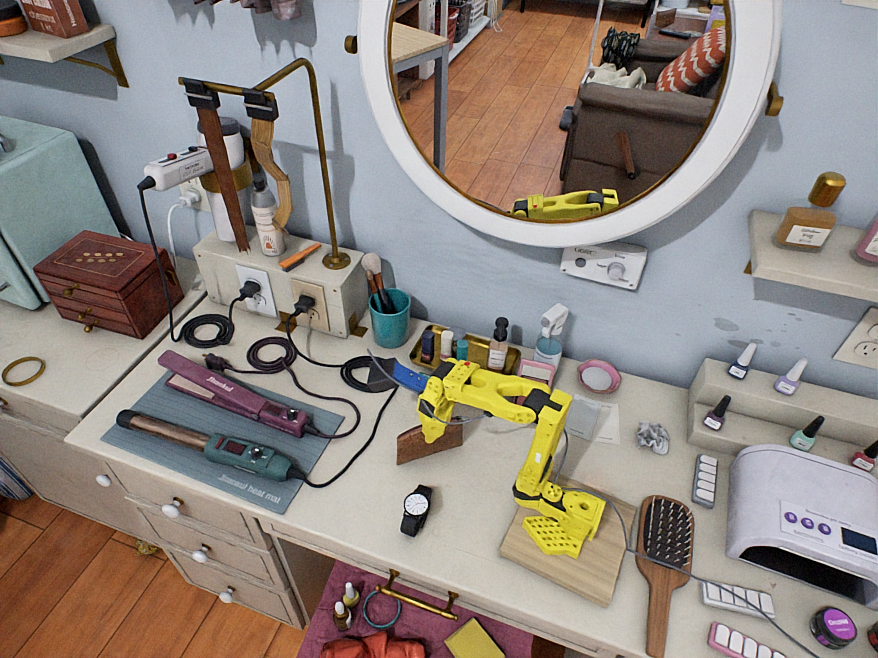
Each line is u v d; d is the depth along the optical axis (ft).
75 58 3.135
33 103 3.869
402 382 2.667
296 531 2.809
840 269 2.342
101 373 3.452
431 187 2.741
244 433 3.140
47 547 5.196
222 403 3.231
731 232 2.789
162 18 3.086
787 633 2.458
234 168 3.267
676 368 3.479
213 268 3.682
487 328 3.810
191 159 3.007
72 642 4.633
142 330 3.633
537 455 2.326
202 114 2.498
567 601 2.538
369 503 2.864
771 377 3.135
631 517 2.772
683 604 2.538
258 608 4.300
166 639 4.662
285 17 2.579
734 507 2.769
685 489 2.954
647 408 3.334
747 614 2.501
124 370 3.478
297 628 4.297
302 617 4.209
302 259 3.507
